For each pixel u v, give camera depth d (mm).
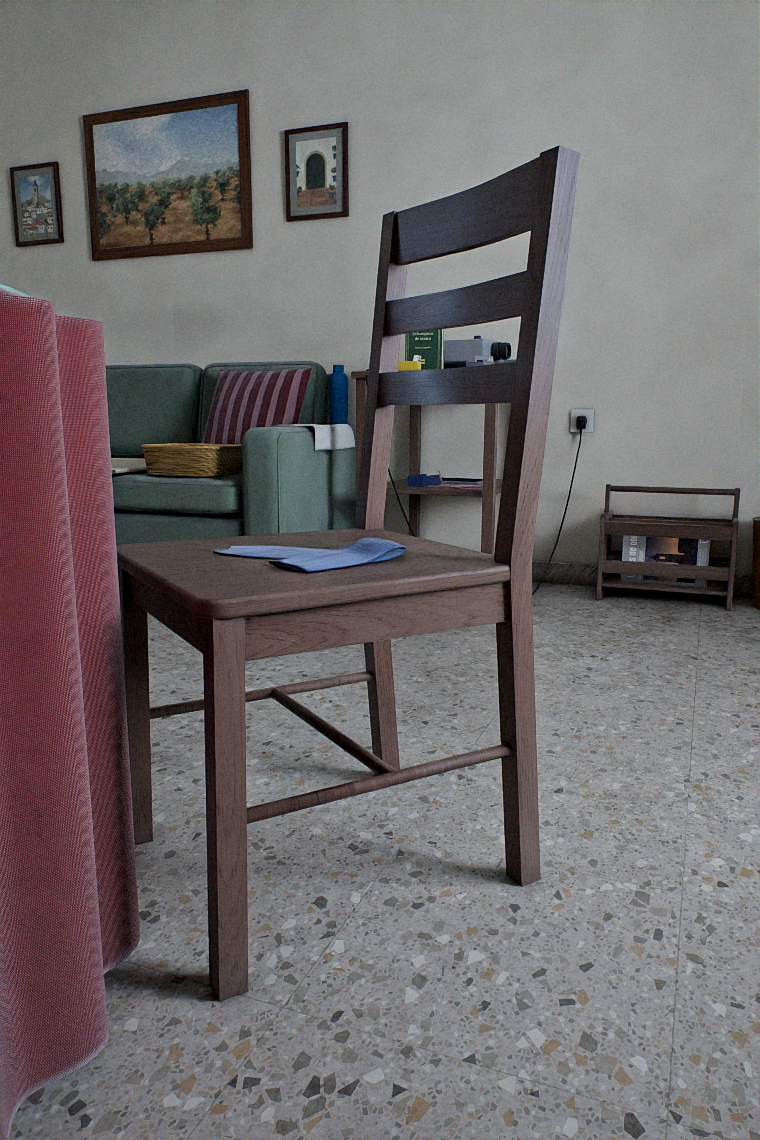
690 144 2806
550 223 985
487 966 982
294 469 2684
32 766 718
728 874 1181
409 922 1067
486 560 1076
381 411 1334
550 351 1017
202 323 3612
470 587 1026
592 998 929
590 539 3162
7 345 655
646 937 1038
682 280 2889
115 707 900
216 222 3491
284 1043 861
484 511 2672
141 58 3497
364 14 3127
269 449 2605
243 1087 805
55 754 731
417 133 3132
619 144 2886
